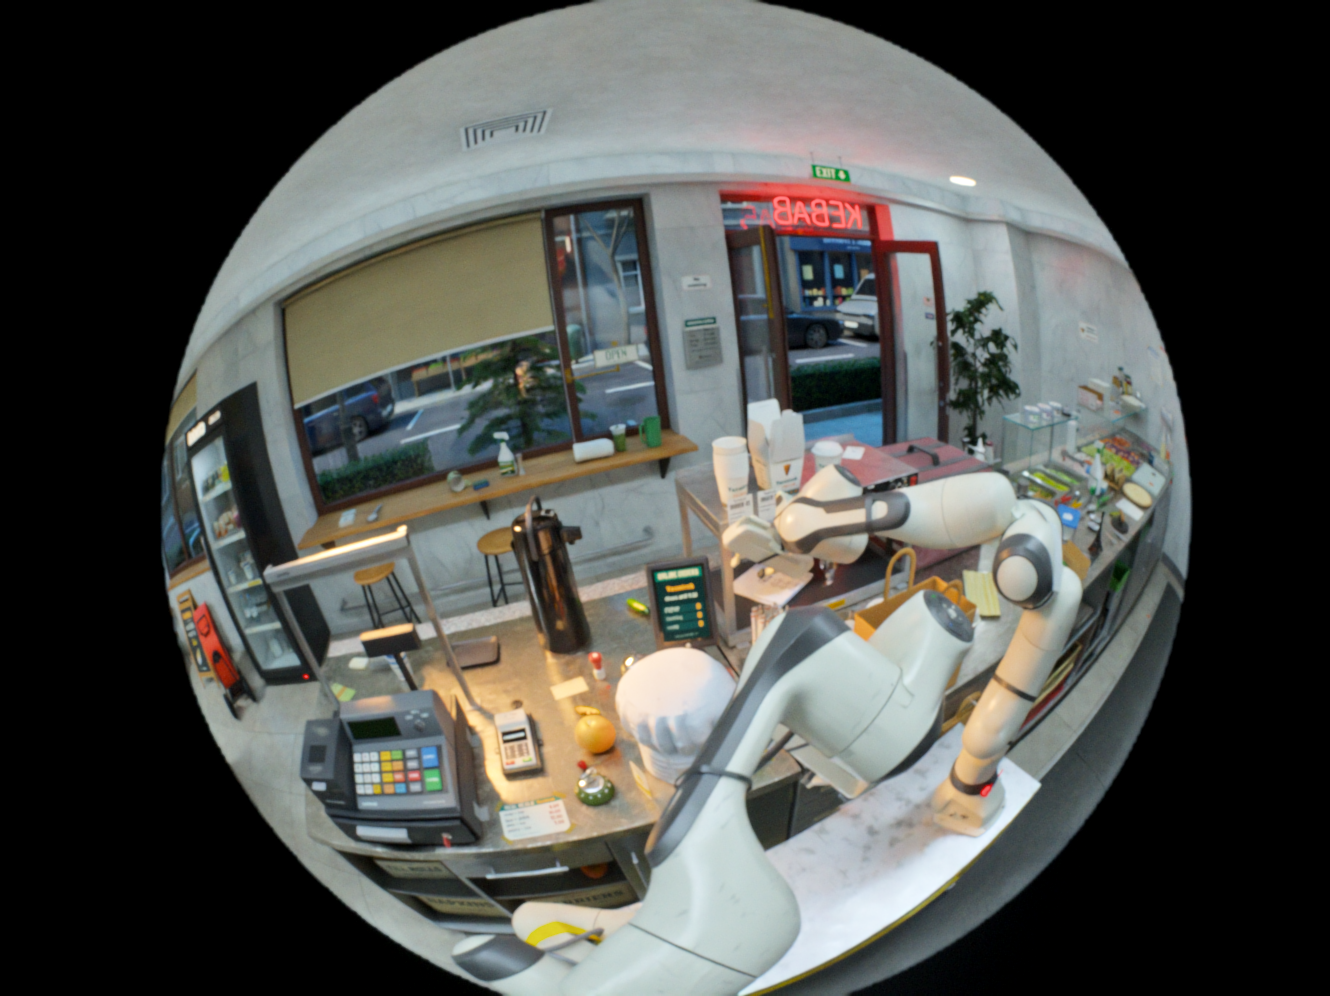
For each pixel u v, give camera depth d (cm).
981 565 156.2
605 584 177.9
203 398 204.2
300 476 273.4
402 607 279.5
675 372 327.5
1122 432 264.0
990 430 421.7
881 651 43.5
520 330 302.3
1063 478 206.2
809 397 630.7
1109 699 159.5
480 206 241.6
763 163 287.2
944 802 83.5
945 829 81.5
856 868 79.8
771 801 105.2
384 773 84.3
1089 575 133.8
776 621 41.4
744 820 28.4
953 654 38.1
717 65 120.8
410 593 309.3
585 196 266.5
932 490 74.0
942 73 67.3
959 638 38.4
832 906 71.5
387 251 252.5
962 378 376.4
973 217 330.5
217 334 186.6
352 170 129.9
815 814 114.1
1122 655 181.5
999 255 330.1
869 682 36.6
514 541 134.8
